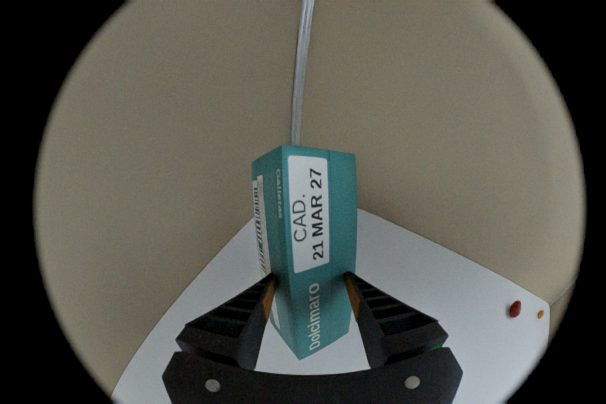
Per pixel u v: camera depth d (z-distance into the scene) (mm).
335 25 221
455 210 350
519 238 239
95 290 78
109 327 85
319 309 134
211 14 94
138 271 166
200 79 159
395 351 50
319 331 138
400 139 334
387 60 236
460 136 251
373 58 247
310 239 122
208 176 261
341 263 143
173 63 109
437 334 52
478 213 311
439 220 394
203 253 313
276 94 316
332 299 143
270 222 133
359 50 246
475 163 259
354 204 145
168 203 202
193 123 189
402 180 391
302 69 312
